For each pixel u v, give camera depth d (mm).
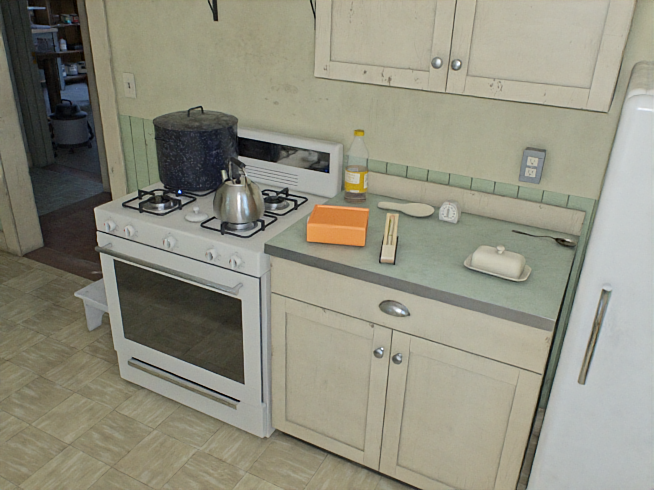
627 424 1417
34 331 2945
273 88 2376
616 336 1348
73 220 4225
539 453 1576
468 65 1680
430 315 1714
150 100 2711
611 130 1851
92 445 2263
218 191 2007
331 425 2095
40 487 2074
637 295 1292
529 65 1604
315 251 1828
